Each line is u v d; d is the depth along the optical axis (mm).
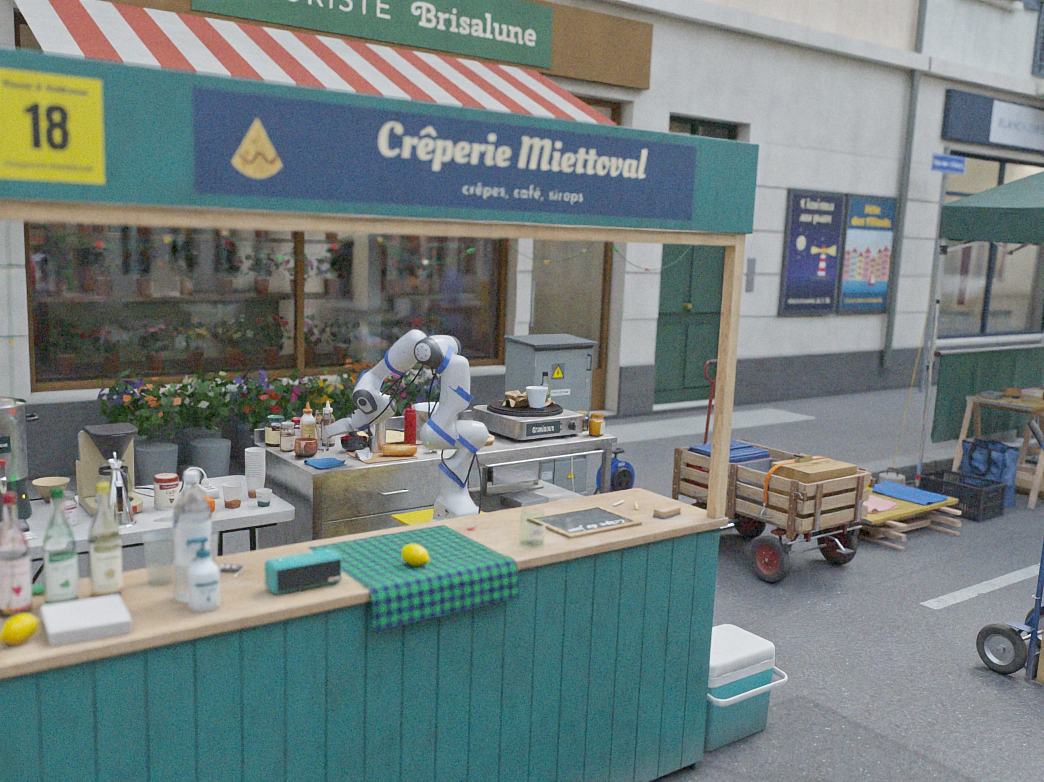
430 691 2654
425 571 2615
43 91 1866
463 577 2627
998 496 6783
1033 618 4189
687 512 3295
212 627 2240
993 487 6707
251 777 2376
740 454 5752
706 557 3239
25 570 2220
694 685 3306
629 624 3072
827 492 5206
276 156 2153
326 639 2443
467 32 7633
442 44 7521
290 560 2438
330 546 2799
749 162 3040
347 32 7057
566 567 2880
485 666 2754
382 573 2595
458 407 3587
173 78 2002
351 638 2481
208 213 2100
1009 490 7029
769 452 5976
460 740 2743
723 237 3044
